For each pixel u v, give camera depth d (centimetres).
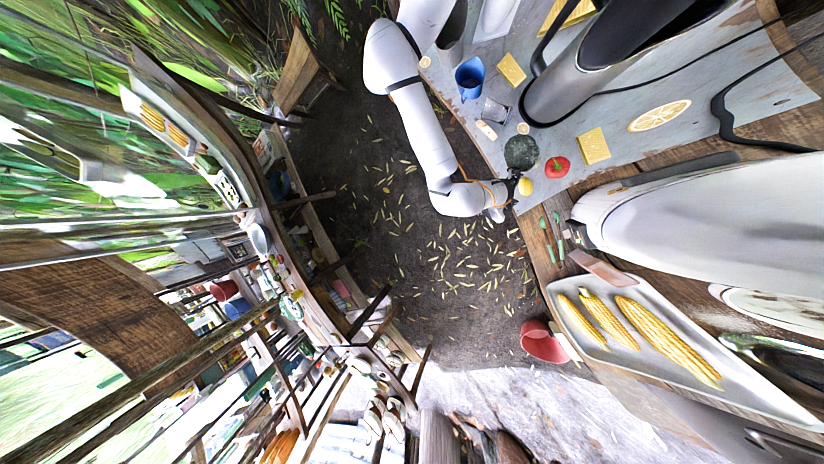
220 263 193.7
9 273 151.0
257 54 174.5
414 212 167.0
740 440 73.2
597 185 53.4
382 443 151.2
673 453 143.3
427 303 185.5
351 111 163.4
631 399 95.7
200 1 134.9
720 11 32.8
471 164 141.0
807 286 39.6
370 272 200.1
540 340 149.2
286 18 155.5
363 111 159.4
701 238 39.1
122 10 193.0
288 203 134.0
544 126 52.6
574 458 170.6
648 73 47.6
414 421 258.3
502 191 44.8
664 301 55.3
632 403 96.1
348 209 190.3
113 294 157.0
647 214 40.1
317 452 341.4
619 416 147.3
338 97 164.1
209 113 110.0
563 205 58.2
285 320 333.6
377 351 239.4
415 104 29.2
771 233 37.6
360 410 316.6
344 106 164.5
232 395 532.7
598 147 50.5
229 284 207.8
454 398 213.6
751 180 37.3
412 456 255.0
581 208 50.7
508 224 141.3
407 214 169.7
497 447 203.6
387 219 177.4
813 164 36.5
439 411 230.7
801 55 45.5
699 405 76.8
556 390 159.0
